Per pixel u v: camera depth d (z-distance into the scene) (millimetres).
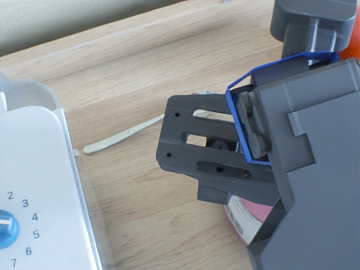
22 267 423
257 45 744
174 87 726
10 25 707
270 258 306
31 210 438
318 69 312
